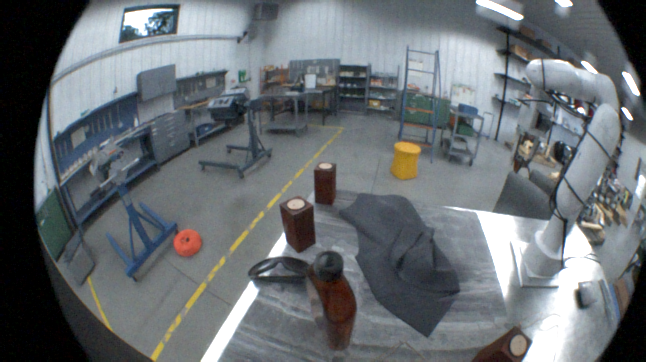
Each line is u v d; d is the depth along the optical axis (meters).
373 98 6.027
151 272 1.104
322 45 5.556
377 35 5.029
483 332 0.270
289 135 4.203
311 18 5.139
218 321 0.964
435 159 3.397
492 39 3.991
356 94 5.810
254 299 0.354
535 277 0.337
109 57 1.138
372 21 4.845
